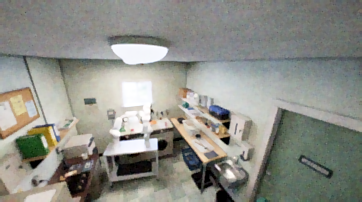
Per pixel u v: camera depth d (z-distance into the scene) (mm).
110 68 2880
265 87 1549
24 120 1518
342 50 650
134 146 2537
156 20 320
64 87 2619
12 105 1372
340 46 549
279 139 1525
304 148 1296
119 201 2309
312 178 1250
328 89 1036
